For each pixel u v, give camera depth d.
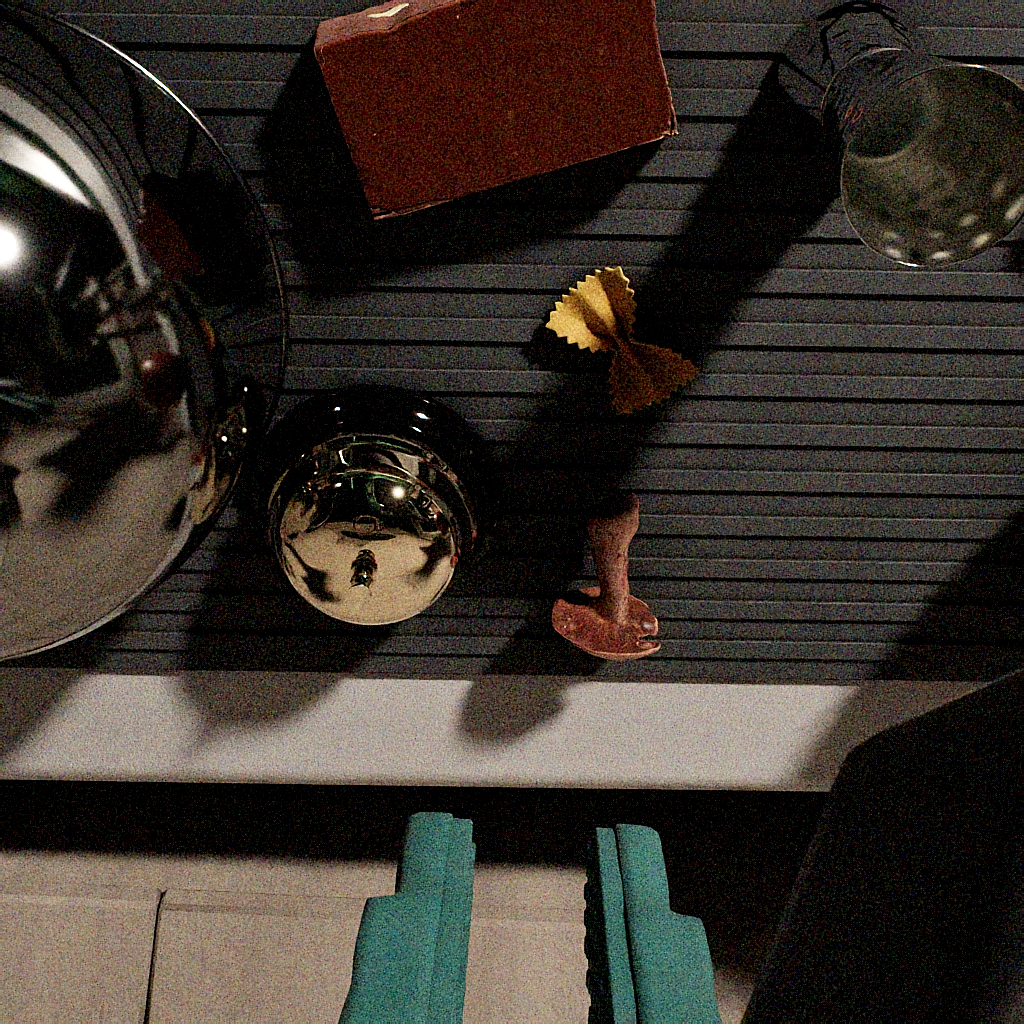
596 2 0.327
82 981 0.565
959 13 0.349
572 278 0.388
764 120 0.364
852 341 0.398
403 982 0.158
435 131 0.345
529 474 0.424
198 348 0.323
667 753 0.494
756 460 0.422
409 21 0.331
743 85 0.359
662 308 0.394
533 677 0.475
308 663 0.468
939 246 0.295
